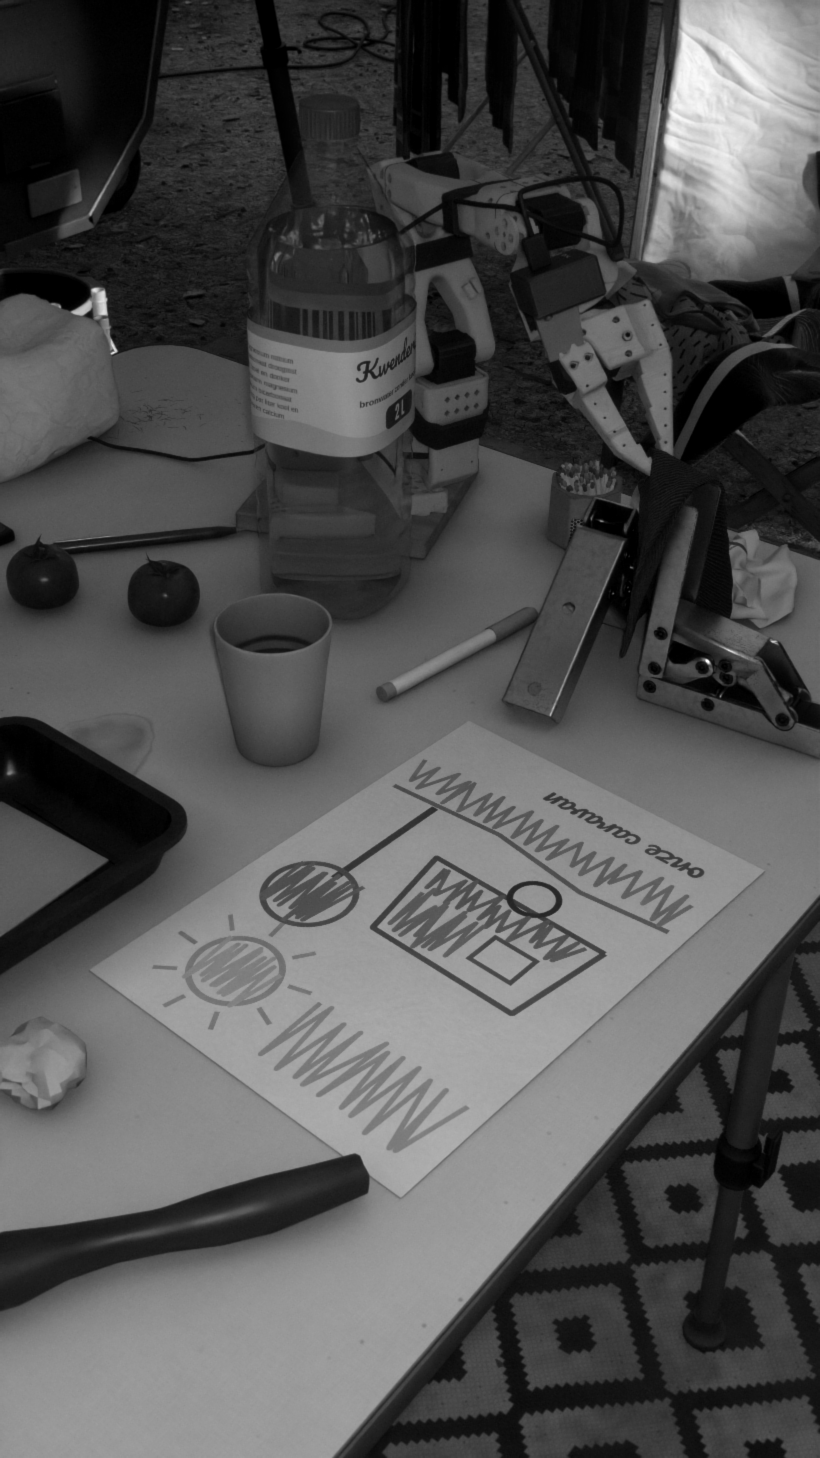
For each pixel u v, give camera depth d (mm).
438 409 1135
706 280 2452
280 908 864
